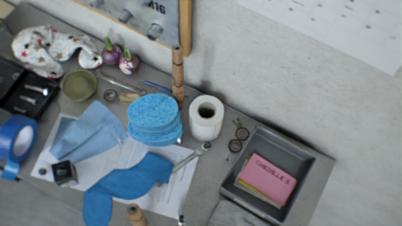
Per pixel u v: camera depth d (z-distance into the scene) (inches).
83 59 46.05
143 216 30.53
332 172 45.73
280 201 40.15
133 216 28.46
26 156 41.81
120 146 42.51
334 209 54.53
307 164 42.19
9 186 76.02
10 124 38.51
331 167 42.30
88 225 39.43
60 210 74.50
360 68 29.55
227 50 36.36
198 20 34.85
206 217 39.83
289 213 40.23
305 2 26.93
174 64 35.32
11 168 41.07
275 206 40.13
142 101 39.99
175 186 40.95
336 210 54.46
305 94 35.82
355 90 31.89
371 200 46.55
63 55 46.40
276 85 36.99
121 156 42.07
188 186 40.99
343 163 42.69
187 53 38.17
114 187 40.60
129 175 41.18
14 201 74.92
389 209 46.10
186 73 43.99
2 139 38.03
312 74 32.98
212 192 40.86
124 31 43.30
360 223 53.93
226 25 33.44
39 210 74.39
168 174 41.08
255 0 29.18
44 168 40.59
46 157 41.79
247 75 38.09
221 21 33.34
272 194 40.42
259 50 33.95
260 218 39.95
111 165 41.64
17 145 41.45
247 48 34.58
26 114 43.54
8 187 75.94
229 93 42.77
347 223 56.34
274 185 40.79
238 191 40.82
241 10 30.96
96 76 45.59
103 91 45.11
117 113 44.08
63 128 43.08
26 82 45.11
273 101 39.57
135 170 41.37
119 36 44.85
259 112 42.85
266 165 41.62
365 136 36.45
